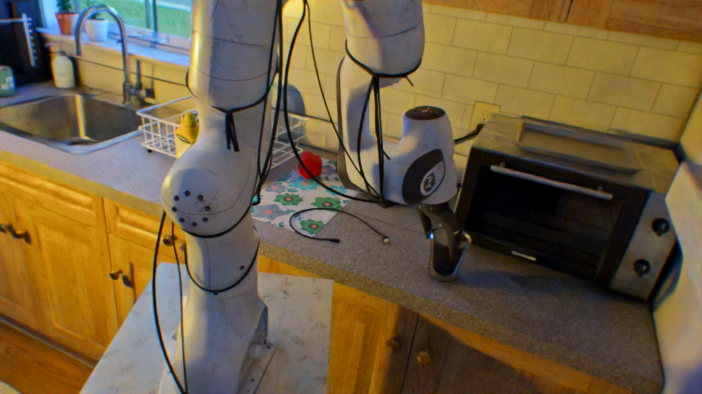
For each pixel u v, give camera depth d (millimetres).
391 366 1182
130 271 1470
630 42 1225
